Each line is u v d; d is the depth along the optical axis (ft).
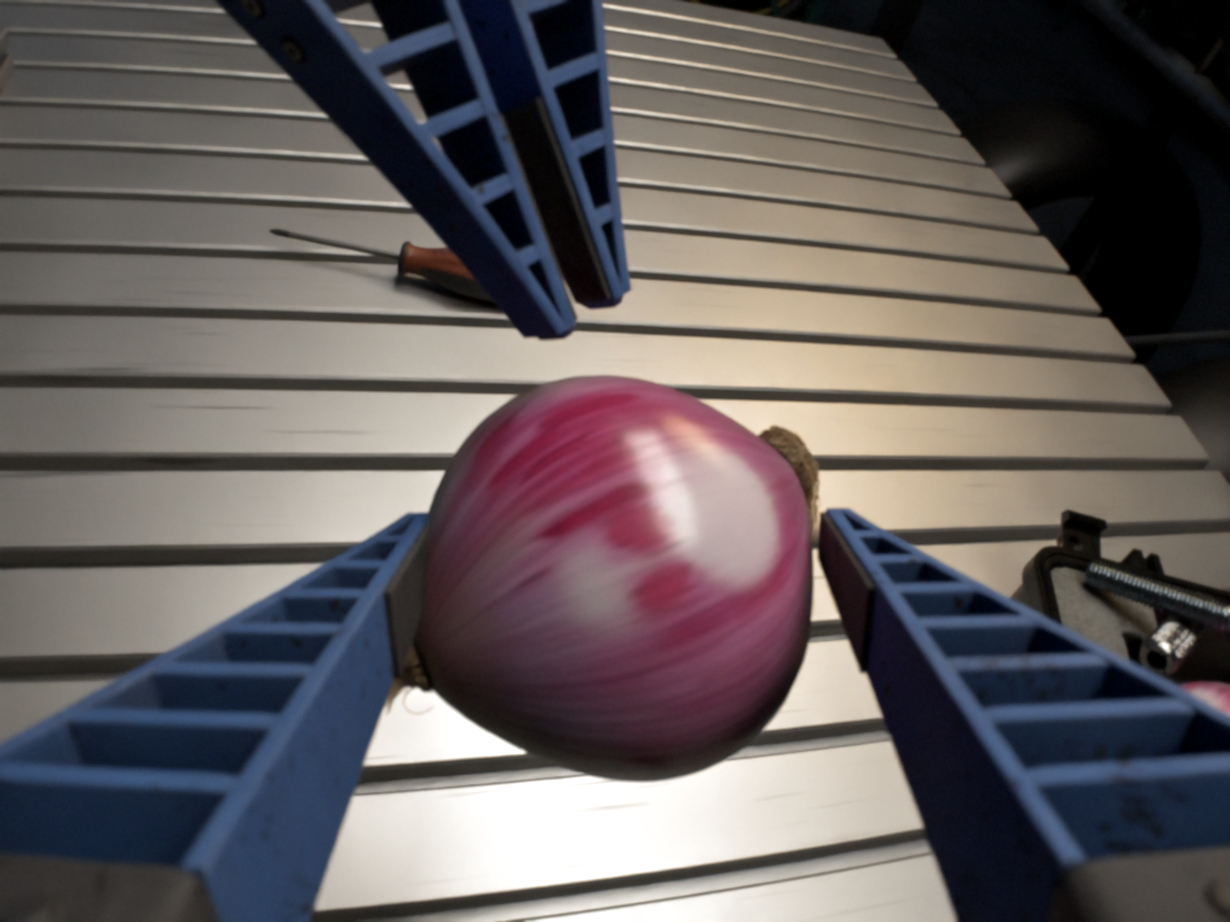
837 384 1.712
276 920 0.278
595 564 0.441
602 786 1.102
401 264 1.564
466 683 0.482
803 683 1.266
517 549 0.454
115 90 1.802
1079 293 2.189
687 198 2.014
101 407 1.281
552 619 0.446
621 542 0.442
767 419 1.601
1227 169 11.538
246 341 1.432
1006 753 0.279
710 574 0.447
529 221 0.460
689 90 2.386
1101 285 5.374
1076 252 5.263
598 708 0.454
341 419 1.375
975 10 13.047
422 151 0.418
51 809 0.271
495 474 0.476
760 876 1.113
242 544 1.198
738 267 1.884
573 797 1.084
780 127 2.361
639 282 1.770
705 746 0.478
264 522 1.227
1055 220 8.885
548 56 0.502
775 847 1.101
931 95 10.215
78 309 1.408
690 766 0.493
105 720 0.304
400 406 1.420
